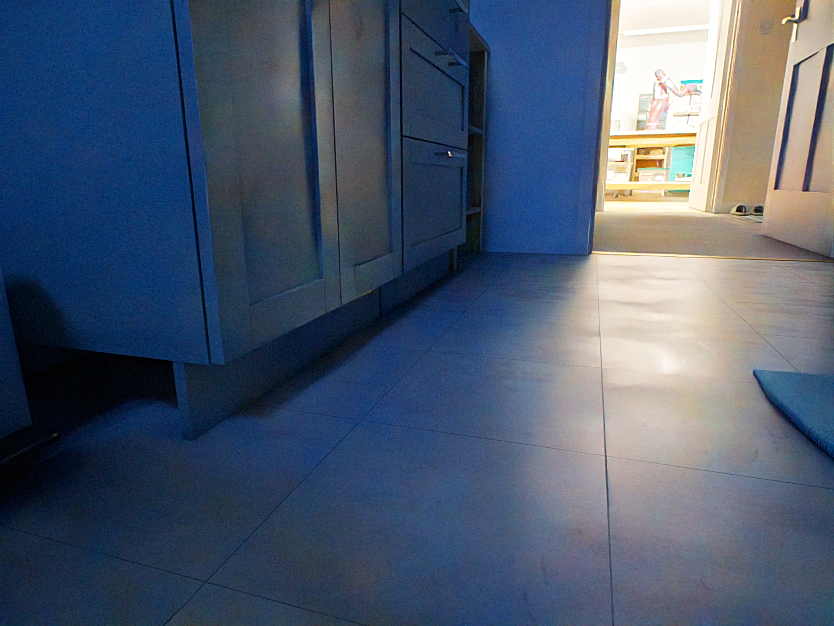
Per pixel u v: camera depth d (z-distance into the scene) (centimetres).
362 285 95.0
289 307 72.0
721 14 467.7
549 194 214.2
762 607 38.5
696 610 38.3
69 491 53.5
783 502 50.9
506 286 153.6
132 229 58.9
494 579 41.4
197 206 55.7
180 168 55.0
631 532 46.8
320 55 74.9
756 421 67.8
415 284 142.8
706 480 54.7
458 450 61.1
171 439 64.1
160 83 53.4
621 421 68.1
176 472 56.8
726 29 442.1
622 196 885.9
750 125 436.3
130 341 63.0
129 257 60.0
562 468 57.1
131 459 59.5
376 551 44.6
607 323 113.9
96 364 90.5
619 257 208.1
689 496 52.0
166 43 52.1
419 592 40.1
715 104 462.2
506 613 38.1
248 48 60.8
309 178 76.1
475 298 138.5
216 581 41.4
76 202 60.5
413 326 112.5
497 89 211.0
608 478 55.2
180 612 38.4
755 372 82.0
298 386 80.3
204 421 65.4
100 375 85.3
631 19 723.8
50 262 64.0
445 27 132.9
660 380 81.7
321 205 78.4
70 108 57.6
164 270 58.8
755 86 429.1
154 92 53.8
